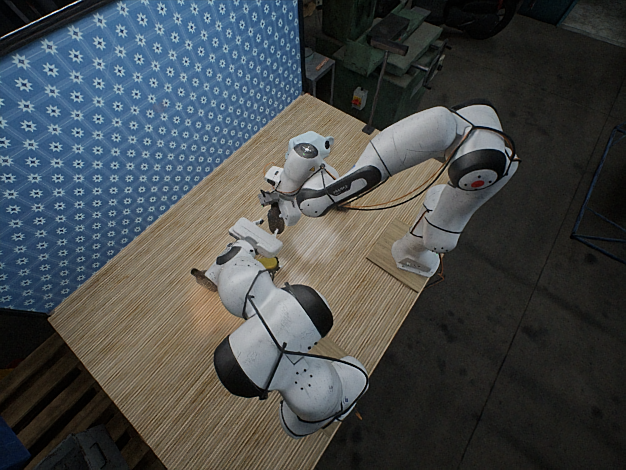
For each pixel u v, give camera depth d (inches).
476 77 114.22
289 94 58.89
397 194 50.14
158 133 39.18
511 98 108.30
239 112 49.85
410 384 65.62
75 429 49.72
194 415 35.68
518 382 65.39
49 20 23.77
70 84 27.99
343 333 39.77
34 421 50.38
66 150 31.11
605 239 71.38
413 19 68.41
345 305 41.52
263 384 14.59
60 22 24.41
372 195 50.14
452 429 61.59
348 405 23.29
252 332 14.83
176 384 37.29
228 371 13.97
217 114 45.95
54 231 35.29
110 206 39.72
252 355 14.21
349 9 65.56
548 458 59.03
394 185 51.03
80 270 41.90
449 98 108.95
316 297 15.97
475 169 18.63
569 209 85.83
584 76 113.25
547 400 63.68
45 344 56.22
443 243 29.46
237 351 14.40
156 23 31.04
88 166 34.05
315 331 15.43
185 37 34.50
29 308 38.70
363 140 56.06
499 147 18.55
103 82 30.20
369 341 39.23
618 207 85.82
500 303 73.56
